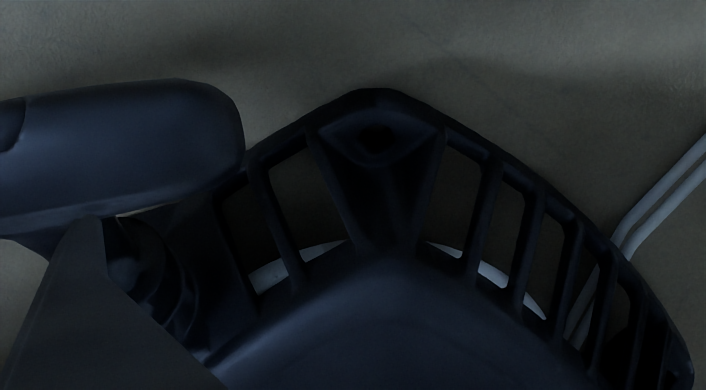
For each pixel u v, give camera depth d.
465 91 0.342
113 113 0.280
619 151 0.356
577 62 0.342
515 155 0.353
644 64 0.344
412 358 0.322
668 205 0.355
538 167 0.356
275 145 0.335
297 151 0.336
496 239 0.365
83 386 0.153
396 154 0.335
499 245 0.366
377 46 0.333
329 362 0.322
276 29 0.328
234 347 0.323
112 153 0.281
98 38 0.324
